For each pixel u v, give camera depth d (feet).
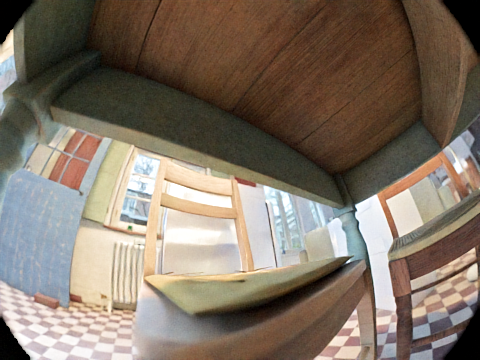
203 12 0.367
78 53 0.285
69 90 0.289
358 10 0.281
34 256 1.350
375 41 0.385
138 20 0.327
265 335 0.194
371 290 0.618
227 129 0.714
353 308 0.458
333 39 0.445
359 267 0.602
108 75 0.430
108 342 1.109
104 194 4.448
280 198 11.541
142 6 0.280
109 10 0.234
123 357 0.899
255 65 0.593
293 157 1.022
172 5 0.315
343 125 0.916
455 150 5.322
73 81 0.299
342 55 0.506
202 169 8.835
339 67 0.567
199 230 2.131
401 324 0.299
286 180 0.800
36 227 1.687
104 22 0.269
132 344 1.353
